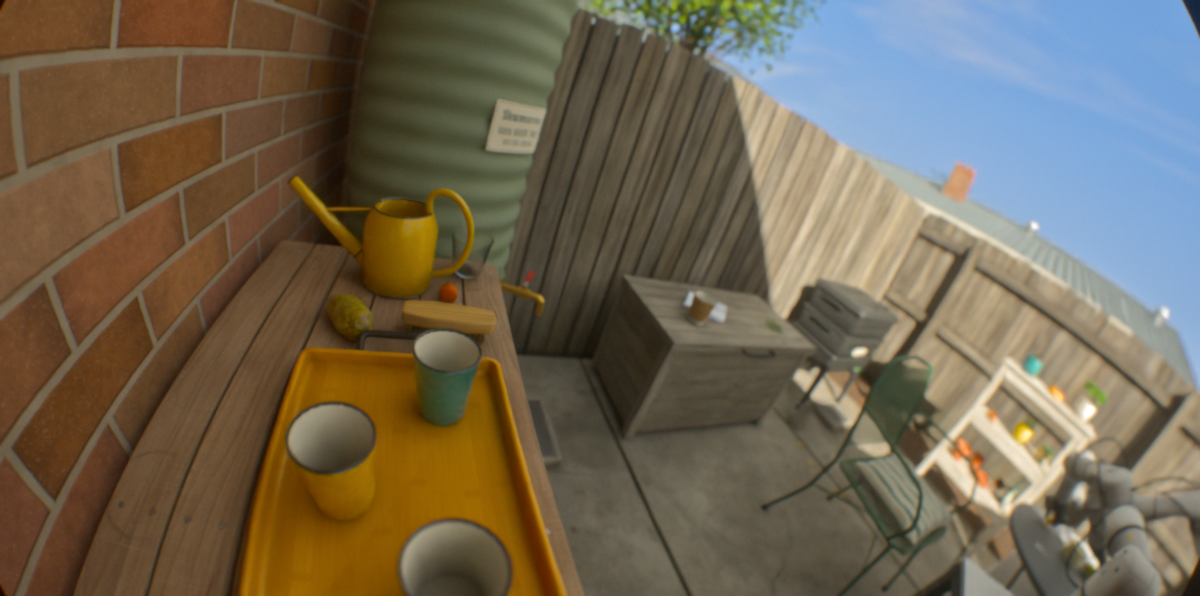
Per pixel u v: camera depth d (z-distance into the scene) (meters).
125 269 0.236
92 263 0.185
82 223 0.166
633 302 1.686
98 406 0.191
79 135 0.140
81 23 0.099
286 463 0.310
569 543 1.122
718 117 1.593
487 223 0.949
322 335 0.497
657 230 1.820
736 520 1.368
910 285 2.683
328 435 0.304
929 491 1.013
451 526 0.249
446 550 0.262
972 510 1.666
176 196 0.314
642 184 1.666
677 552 1.185
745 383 1.708
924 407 2.433
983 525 1.552
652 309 1.543
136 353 0.260
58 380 0.140
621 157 1.572
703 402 1.672
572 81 1.355
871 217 2.295
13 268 0.092
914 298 2.640
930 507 0.942
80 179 0.154
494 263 1.070
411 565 0.227
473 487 0.378
